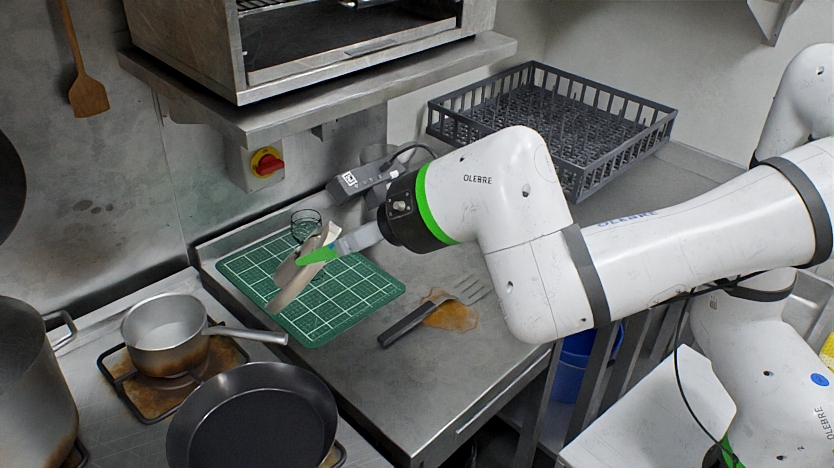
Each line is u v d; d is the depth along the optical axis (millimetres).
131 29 1024
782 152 808
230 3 792
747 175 644
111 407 1081
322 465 1009
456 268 1410
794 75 776
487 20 1195
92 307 1244
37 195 1070
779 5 1502
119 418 1063
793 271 908
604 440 1041
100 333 1209
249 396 1058
